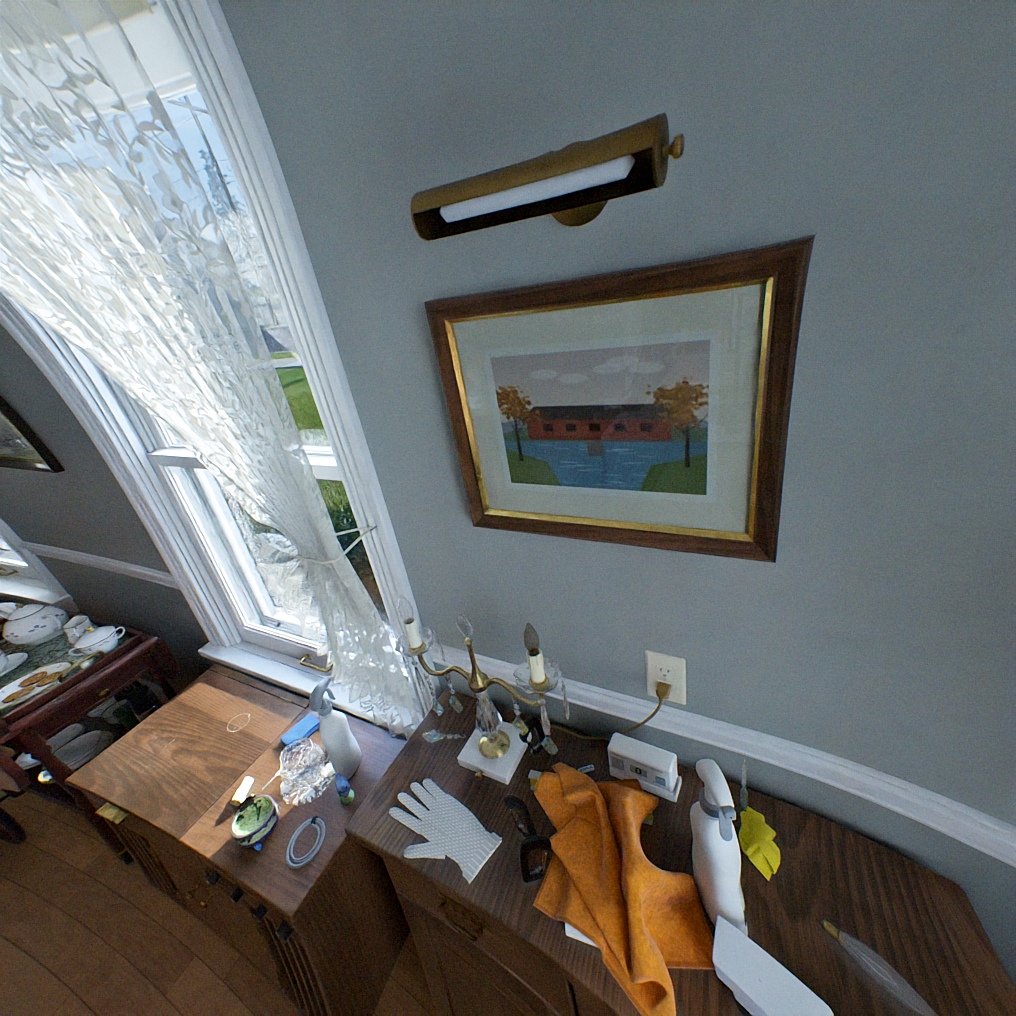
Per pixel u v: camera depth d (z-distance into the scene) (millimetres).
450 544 1078
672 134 585
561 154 495
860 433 632
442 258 780
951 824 831
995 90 507
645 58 573
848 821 926
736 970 718
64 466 1827
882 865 870
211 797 1398
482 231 732
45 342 1431
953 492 624
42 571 2455
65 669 1713
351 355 959
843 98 529
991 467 603
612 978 788
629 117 596
